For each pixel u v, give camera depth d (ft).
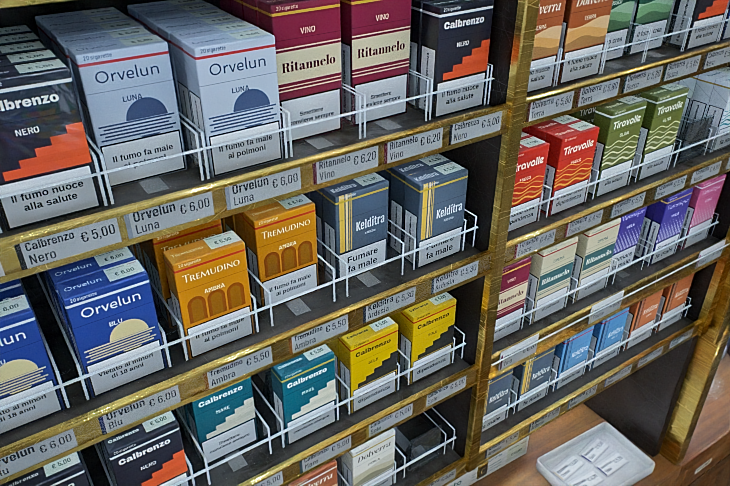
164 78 1.388
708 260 2.978
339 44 1.590
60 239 1.262
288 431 2.006
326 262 1.843
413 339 2.155
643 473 3.649
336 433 2.079
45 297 1.894
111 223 1.305
